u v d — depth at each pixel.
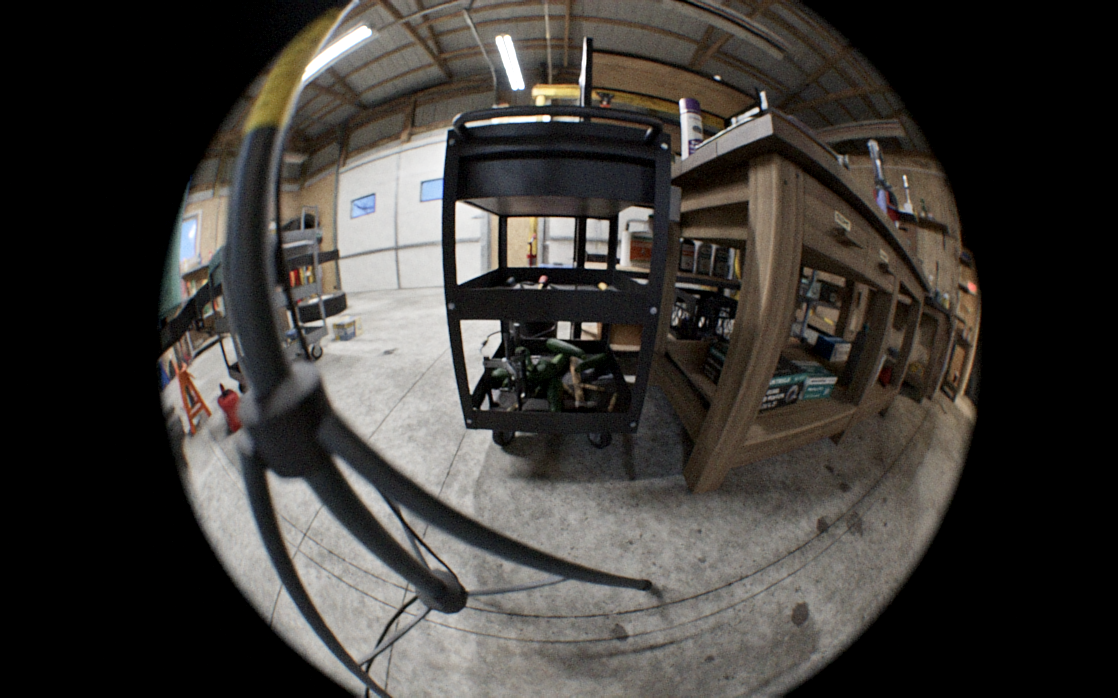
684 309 1.270
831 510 0.367
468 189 0.443
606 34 1.658
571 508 0.557
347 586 0.208
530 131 0.377
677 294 1.345
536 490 0.606
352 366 1.125
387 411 0.833
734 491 0.560
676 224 0.866
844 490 0.406
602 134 0.383
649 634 0.237
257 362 0.054
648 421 0.897
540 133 0.379
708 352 0.806
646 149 0.394
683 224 0.854
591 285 0.982
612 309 0.520
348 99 1.645
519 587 0.208
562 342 0.998
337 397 0.845
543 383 0.805
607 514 0.539
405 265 3.370
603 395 0.813
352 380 0.995
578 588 0.354
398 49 1.232
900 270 0.320
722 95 0.775
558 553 0.435
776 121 0.202
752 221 0.381
